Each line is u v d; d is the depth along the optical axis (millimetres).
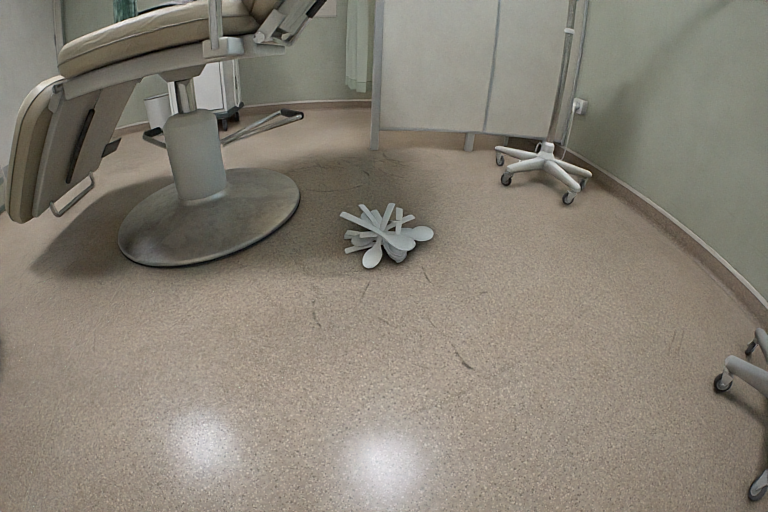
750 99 453
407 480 345
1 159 1047
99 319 518
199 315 571
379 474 353
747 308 543
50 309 507
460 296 655
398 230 786
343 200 1007
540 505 296
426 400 453
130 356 460
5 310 459
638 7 802
